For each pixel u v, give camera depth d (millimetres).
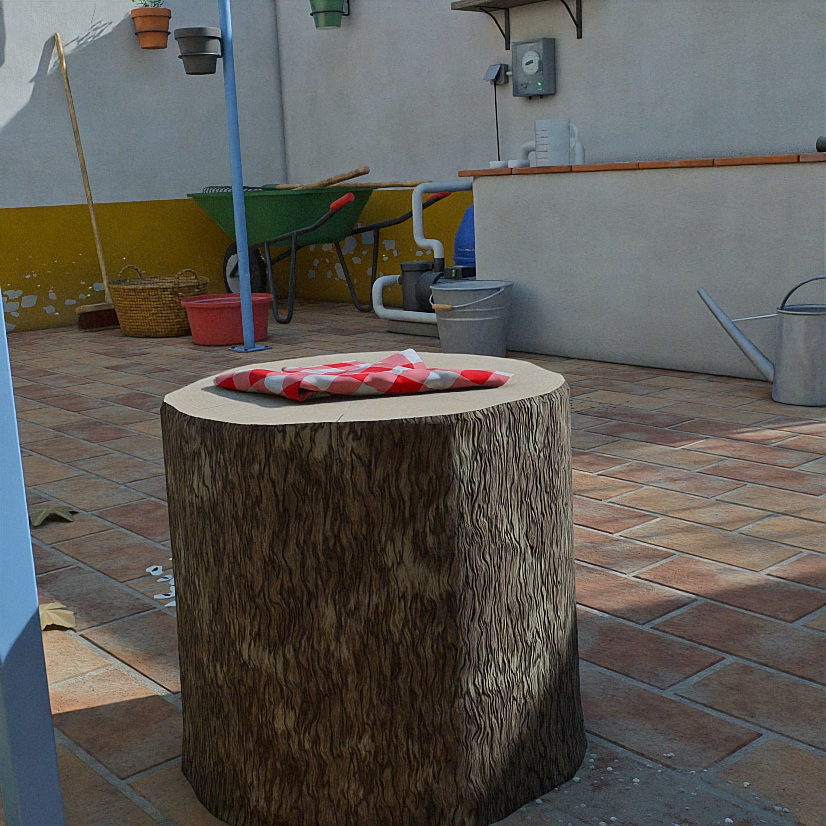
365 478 992
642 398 3013
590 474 2296
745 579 1676
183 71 5428
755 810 1077
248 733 1059
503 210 3817
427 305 4370
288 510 999
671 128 4056
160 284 5019
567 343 3701
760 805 1085
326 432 986
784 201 3026
